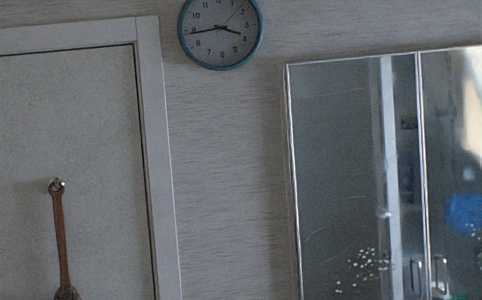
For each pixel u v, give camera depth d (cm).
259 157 333.2
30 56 315.9
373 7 334.9
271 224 336.5
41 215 322.1
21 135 318.1
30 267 323.2
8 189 319.2
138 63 322.1
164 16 322.1
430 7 338.6
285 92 330.8
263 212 335.5
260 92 330.8
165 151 325.7
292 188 334.8
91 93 320.8
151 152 324.9
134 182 326.6
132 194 326.9
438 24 339.9
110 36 318.3
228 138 330.5
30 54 315.8
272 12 328.6
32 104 317.6
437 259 345.6
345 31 334.0
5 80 315.2
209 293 335.1
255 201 334.6
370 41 336.0
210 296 335.3
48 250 323.7
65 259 322.2
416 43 339.1
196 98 327.0
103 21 317.4
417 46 339.0
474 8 341.7
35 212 321.6
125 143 324.6
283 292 340.0
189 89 326.2
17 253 322.0
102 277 328.1
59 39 315.4
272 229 336.8
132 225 328.0
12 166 318.6
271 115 332.4
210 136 329.3
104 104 322.0
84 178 323.4
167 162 326.3
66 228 324.1
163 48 323.1
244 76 329.2
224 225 333.5
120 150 324.6
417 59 336.6
